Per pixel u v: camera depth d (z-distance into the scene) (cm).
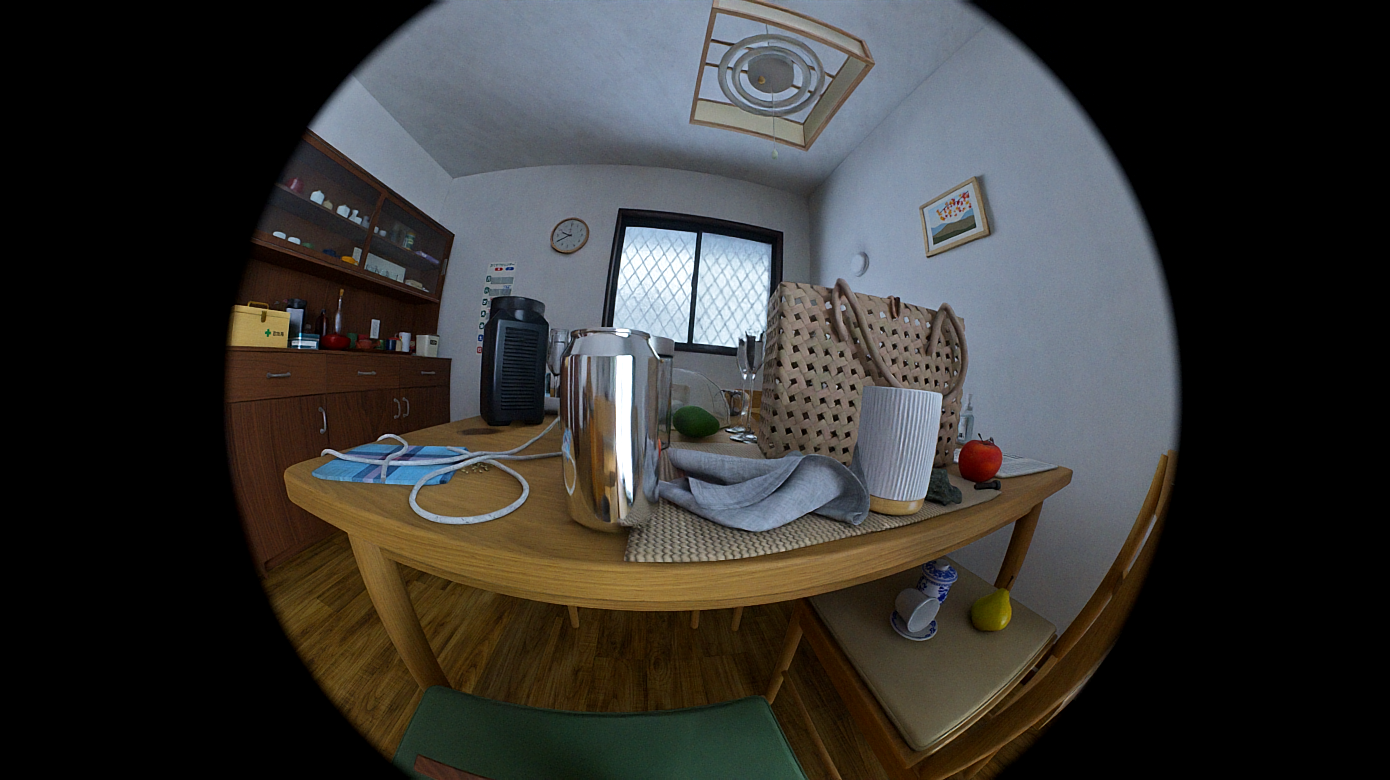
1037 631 18.0
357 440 76.8
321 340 57.6
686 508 20.5
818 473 21.7
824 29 31.5
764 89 55.5
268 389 28.3
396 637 14.4
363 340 87.3
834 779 18.3
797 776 11.9
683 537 16.9
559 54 67.5
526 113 102.6
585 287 172.6
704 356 188.9
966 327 76.7
